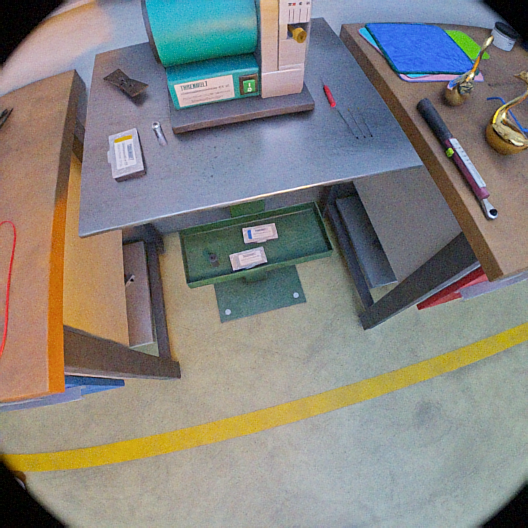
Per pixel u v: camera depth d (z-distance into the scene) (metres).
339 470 1.071
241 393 1.184
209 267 0.796
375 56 0.652
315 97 0.512
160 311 1.154
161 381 1.197
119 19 0.588
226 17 0.360
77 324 0.648
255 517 1.002
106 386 0.750
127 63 0.559
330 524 0.992
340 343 1.267
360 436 1.121
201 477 1.056
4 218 0.467
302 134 0.474
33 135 0.547
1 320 0.395
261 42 0.389
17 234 0.454
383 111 0.501
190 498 1.024
